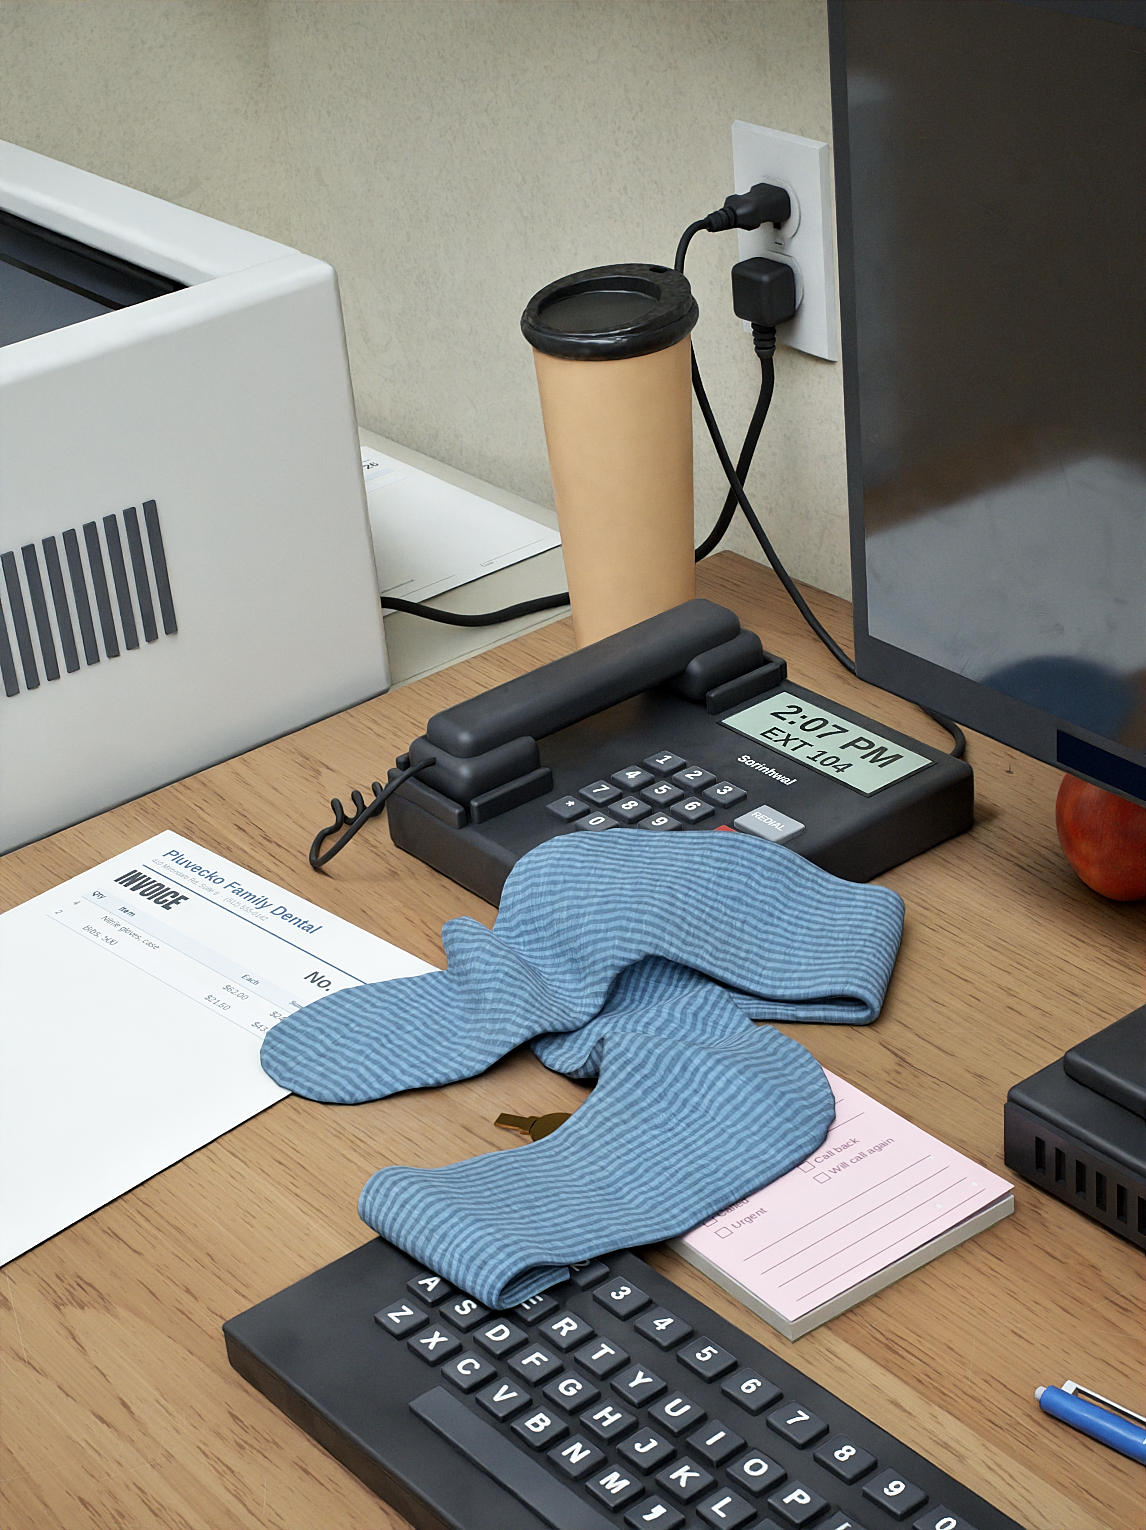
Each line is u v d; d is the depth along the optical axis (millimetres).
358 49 1705
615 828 1234
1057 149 963
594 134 1548
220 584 1394
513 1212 1021
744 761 1295
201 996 1221
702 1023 1157
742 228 1421
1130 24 918
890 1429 952
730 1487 907
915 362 1061
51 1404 1000
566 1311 984
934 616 1107
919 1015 1164
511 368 1699
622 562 1394
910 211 1033
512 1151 1074
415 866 1305
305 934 1258
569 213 1594
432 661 1533
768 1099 1086
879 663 1146
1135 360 970
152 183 1770
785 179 1426
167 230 1441
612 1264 1010
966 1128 1094
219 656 1408
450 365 1752
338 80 1735
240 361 1357
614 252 1573
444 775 1273
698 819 1249
